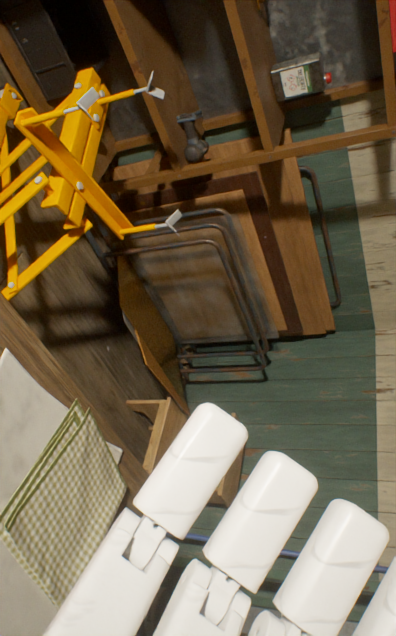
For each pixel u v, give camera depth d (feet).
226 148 7.120
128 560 0.369
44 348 1.871
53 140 4.207
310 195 7.621
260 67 5.519
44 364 1.864
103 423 2.182
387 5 4.538
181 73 6.487
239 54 5.123
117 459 2.252
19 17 5.523
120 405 7.969
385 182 7.199
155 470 0.387
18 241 6.146
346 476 7.667
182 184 7.648
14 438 1.695
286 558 7.155
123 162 7.934
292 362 9.513
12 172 6.139
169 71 6.143
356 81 6.278
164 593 6.484
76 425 1.983
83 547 1.956
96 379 7.425
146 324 7.721
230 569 0.368
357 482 7.548
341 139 5.523
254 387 9.415
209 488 0.380
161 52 5.971
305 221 7.715
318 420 8.484
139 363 8.611
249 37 5.183
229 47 6.319
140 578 0.349
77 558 1.919
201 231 7.872
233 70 6.512
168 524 0.370
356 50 6.026
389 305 8.865
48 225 6.684
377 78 6.170
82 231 4.832
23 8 5.444
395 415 8.073
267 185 7.335
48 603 1.787
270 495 0.381
